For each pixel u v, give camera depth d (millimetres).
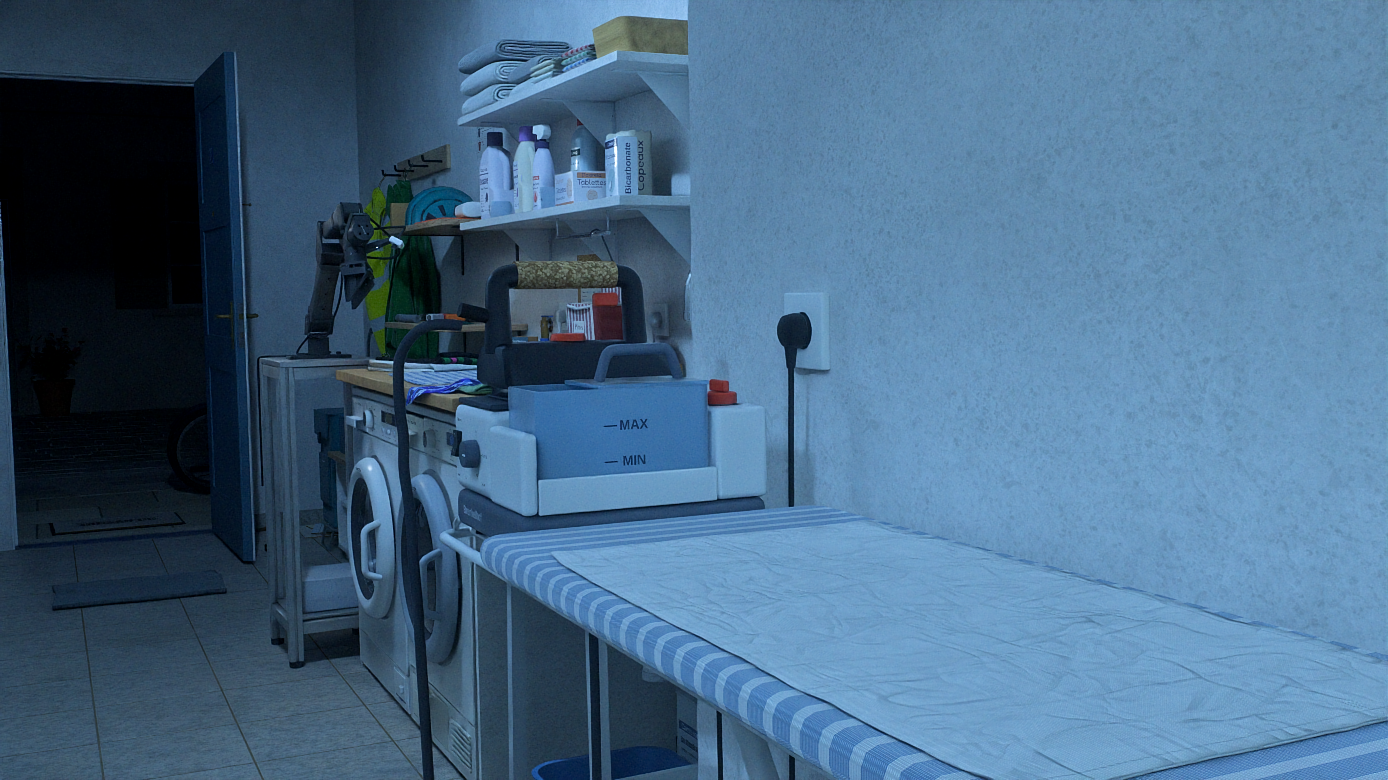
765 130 1547
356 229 3756
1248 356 941
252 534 5681
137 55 6203
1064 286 1107
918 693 748
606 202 3122
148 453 9811
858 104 1370
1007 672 783
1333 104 870
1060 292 1111
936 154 1256
